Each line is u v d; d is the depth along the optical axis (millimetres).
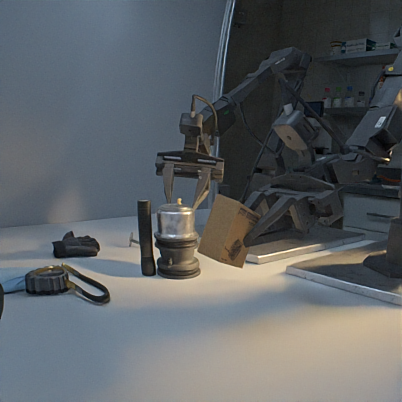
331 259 810
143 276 613
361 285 662
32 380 205
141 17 1009
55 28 657
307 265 755
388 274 715
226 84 2691
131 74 1053
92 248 627
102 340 307
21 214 636
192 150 762
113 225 956
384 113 626
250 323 510
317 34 2826
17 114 616
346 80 2708
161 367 338
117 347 324
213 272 706
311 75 2868
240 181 2908
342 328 528
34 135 647
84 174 914
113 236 837
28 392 195
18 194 629
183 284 617
